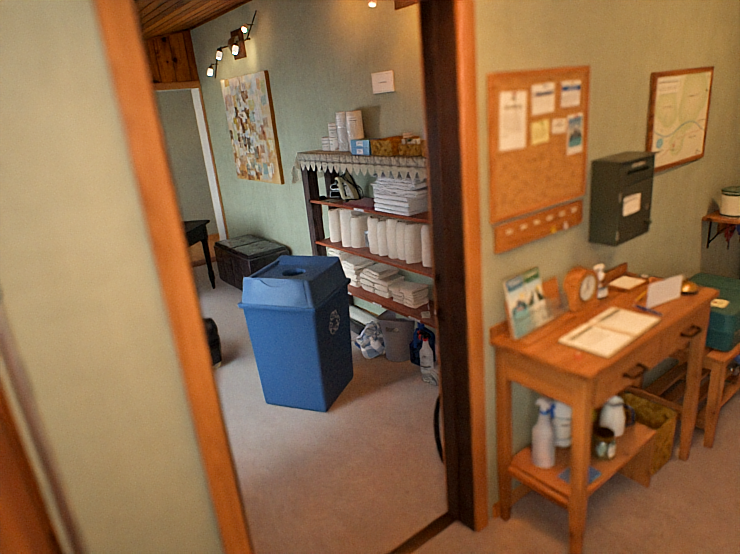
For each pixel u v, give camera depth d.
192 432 1.310
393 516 2.300
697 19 2.442
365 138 3.477
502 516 2.220
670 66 2.379
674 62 2.394
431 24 1.609
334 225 4.055
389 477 2.539
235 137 5.536
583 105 2.012
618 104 2.182
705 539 2.037
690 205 2.812
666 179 2.582
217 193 6.431
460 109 1.631
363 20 3.480
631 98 2.235
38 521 1.048
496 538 2.136
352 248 3.879
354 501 2.409
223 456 1.357
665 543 2.037
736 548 1.986
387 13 3.282
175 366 1.248
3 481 0.752
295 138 4.613
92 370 1.136
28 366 1.060
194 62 5.939
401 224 3.377
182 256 1.186
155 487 1.280
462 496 2.172
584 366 1.707
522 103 1.793
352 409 3.129
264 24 4.517
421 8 1.640
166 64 5.766
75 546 1.095
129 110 1.060
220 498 1.378
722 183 3.013
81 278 1.086
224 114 5.703
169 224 1.154
